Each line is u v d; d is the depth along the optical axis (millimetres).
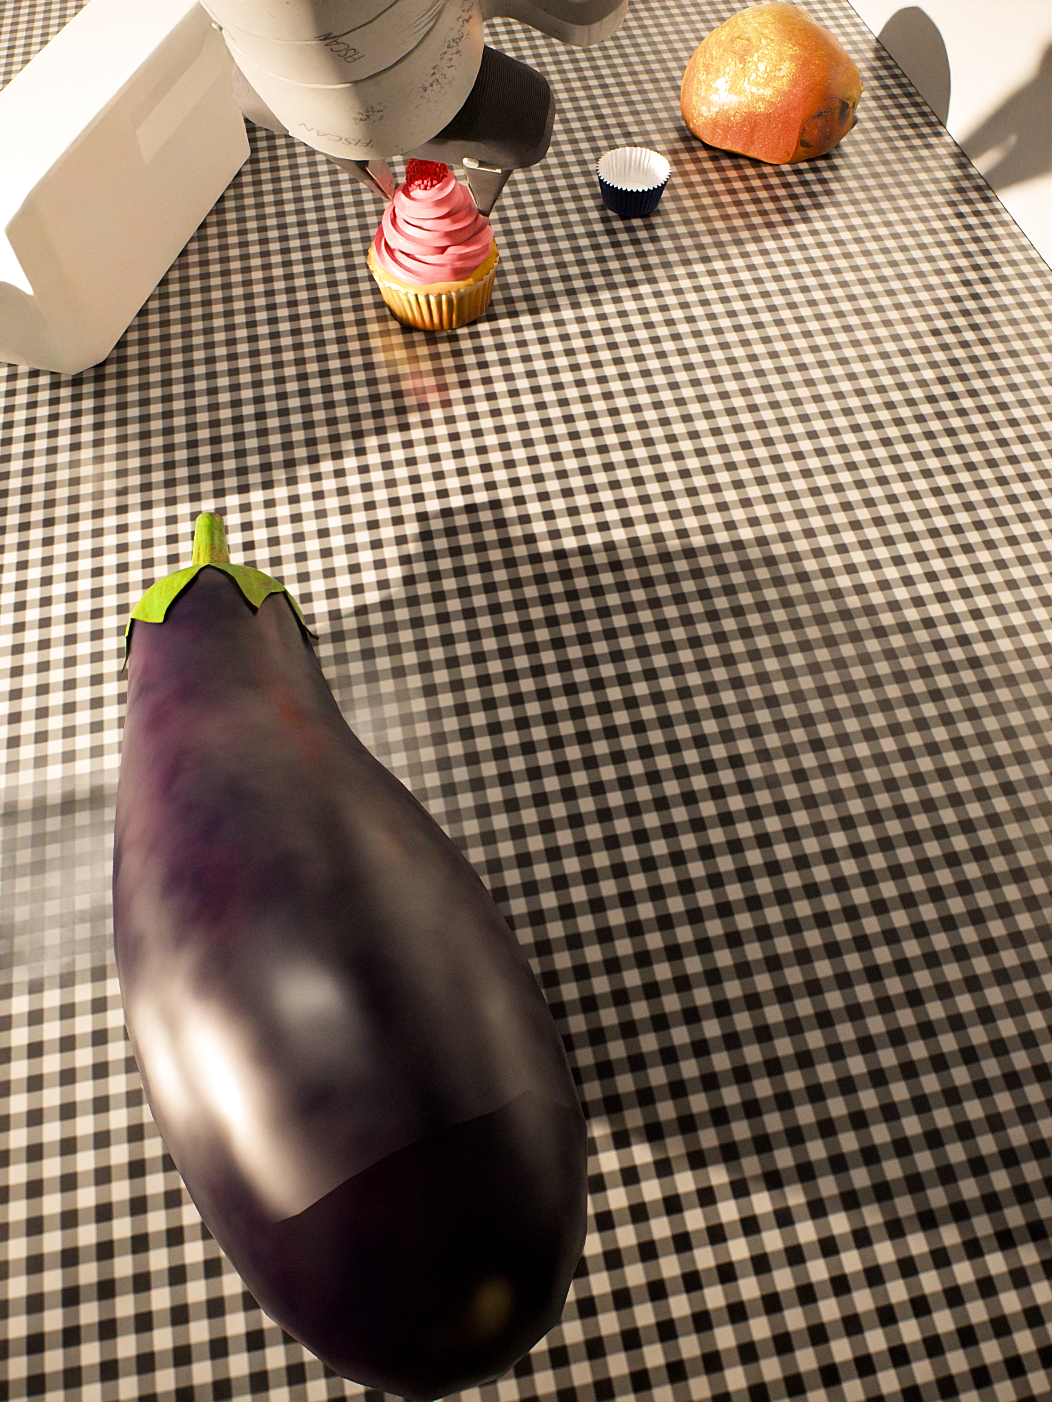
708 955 342
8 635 408
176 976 232
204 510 440
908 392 474
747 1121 316
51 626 410
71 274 443
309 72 248
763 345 490
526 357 486
